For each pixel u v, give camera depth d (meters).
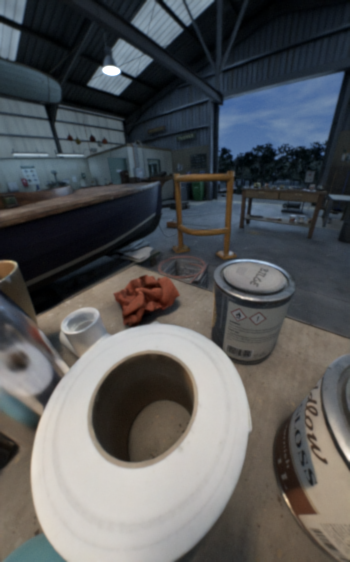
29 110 5.950
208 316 0.345
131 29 1.576
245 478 0.145
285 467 0.129
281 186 3.188
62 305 0.391
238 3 4.152
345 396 0.096
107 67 3.906
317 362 0.243
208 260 2.324
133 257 2.015
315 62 4.399
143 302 0.336
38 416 0.120
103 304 0.390
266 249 2.600
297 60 4.580
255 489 0.138
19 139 6.002
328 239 2.967
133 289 0.412
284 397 0.206
